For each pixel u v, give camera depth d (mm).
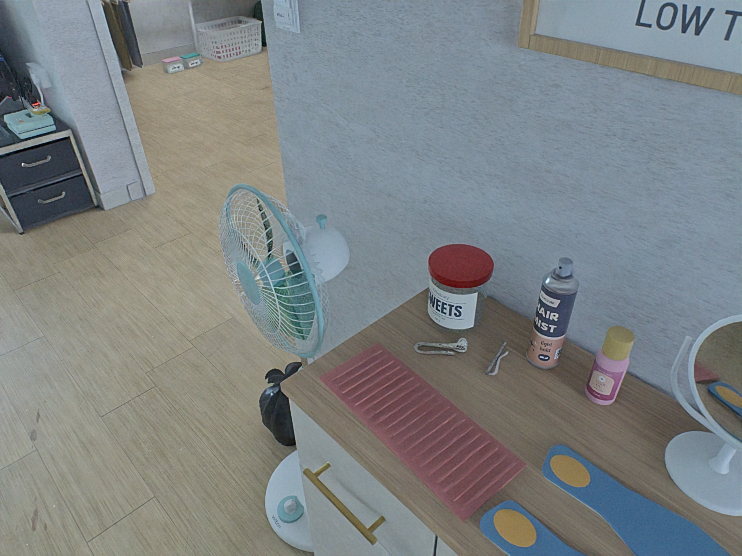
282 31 1112
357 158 1112
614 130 699
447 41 828
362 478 755
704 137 626
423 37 858
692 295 718
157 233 2633
